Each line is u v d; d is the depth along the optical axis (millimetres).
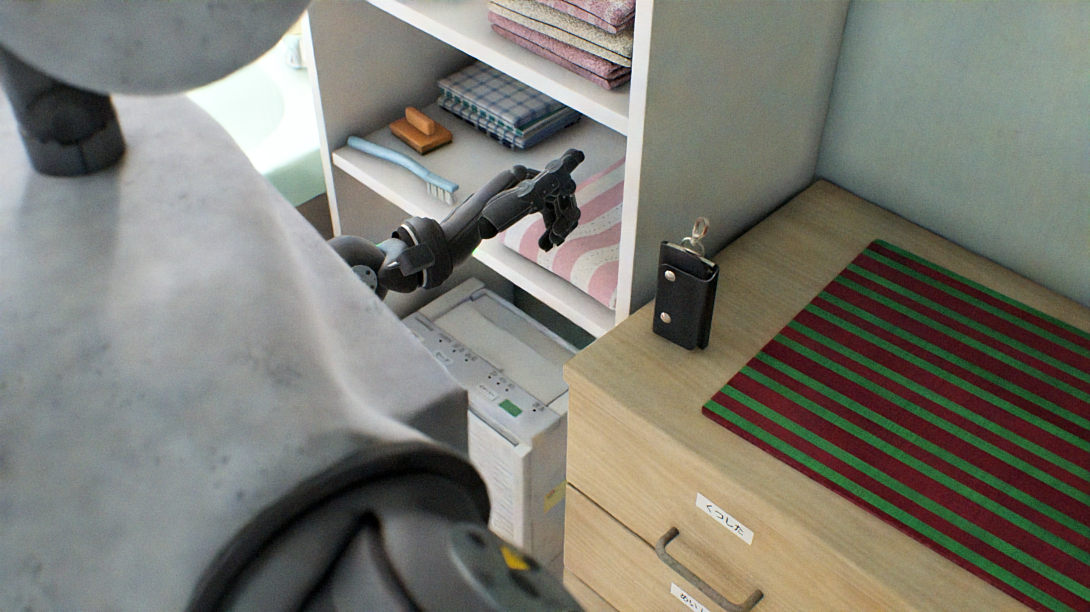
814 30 1136
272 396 353
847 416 1009
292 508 344
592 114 1034
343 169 1454
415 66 1493
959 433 994
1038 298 1143
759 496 942
